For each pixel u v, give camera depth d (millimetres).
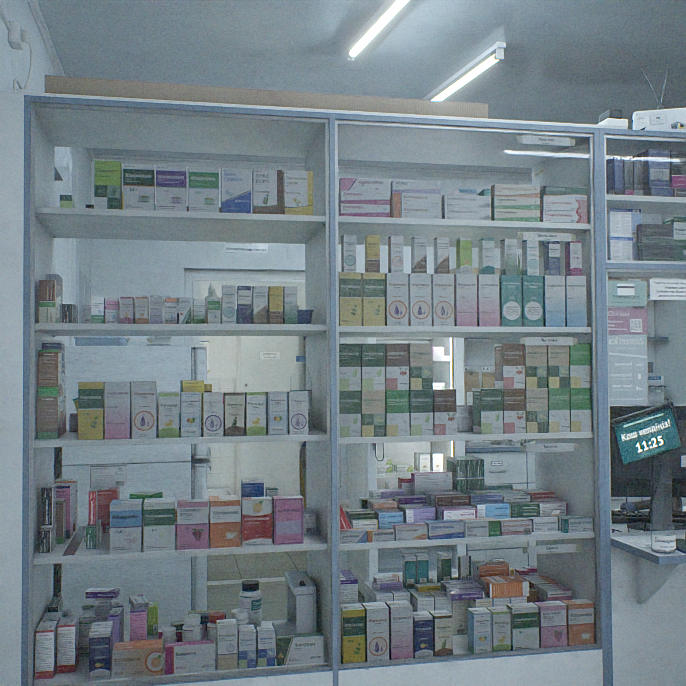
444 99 4182
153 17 3188
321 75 3828
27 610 2082
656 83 3970
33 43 3078
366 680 2251
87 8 3106
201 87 2244
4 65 2548
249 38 3395
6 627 2071
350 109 2331
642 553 2245
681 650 2443
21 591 2080
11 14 2661
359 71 3780
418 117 2339
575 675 2373
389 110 2355
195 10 3128
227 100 2258
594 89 4048
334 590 2240
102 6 3089
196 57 3598
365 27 3248
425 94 4104
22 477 2089
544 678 2354
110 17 3186
